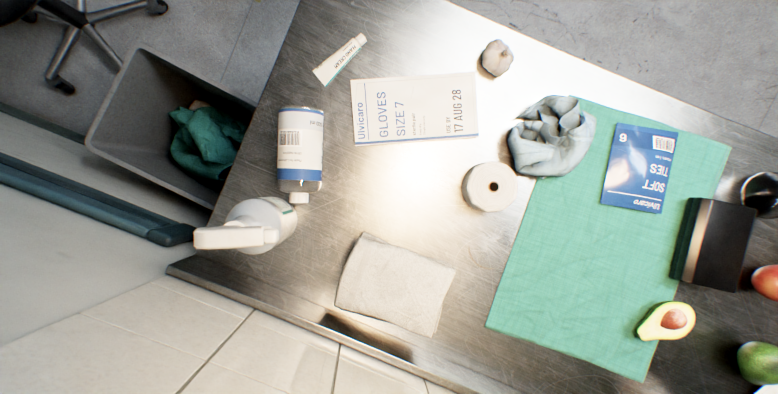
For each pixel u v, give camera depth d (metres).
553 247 0.809
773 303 0.826
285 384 0.514
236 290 0.699
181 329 0.540
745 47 1.741
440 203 0.802
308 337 0.676
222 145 1.215
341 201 0.797
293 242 0.796
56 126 1.663
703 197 0.814
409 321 0.737
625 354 0.819
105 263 0.660
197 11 1.672
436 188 0.801
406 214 0.801
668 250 0.815
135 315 0.530
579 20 1.719
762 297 0.825
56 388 0.369
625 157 0.786
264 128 0.788
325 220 0.797
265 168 0.791
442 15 0.793
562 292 0.812
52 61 1.558
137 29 1.668
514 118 0.802
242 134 1.275
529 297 0.811
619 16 1.723
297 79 0.788
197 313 0.600
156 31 1.670
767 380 0.764
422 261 0.737
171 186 1.136
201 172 1.221
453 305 0.809
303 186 0.719
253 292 0.722
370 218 0.799
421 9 0.791
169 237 0.835
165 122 1.400
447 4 0.792
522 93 0.801
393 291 0.730
